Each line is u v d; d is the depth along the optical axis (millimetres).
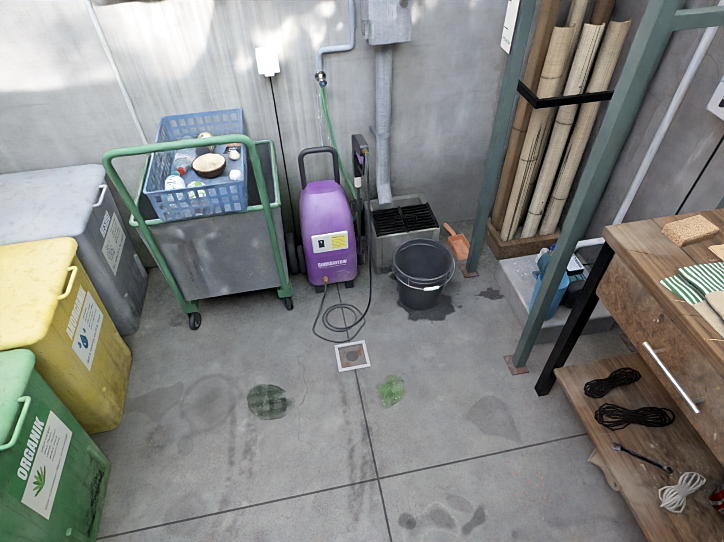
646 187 1773
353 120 1924
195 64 1648
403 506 1479
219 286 1820
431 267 2106
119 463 1596
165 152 1704
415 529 1432
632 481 1328
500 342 1915
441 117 1996
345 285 2128
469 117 2024
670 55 1572
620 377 1520
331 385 1792
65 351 1362
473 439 1629
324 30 1653
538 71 1808
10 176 1720
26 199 1607
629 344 1887
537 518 1446
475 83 1915
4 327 1221
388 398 1747
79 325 1469
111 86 1645
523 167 2015
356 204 1881
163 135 1720
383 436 1644
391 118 1953
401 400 1740
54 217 1540
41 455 1190
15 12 1438
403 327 1981
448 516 1456
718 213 1205
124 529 1450
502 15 1739
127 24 1520
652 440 1411
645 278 1067
